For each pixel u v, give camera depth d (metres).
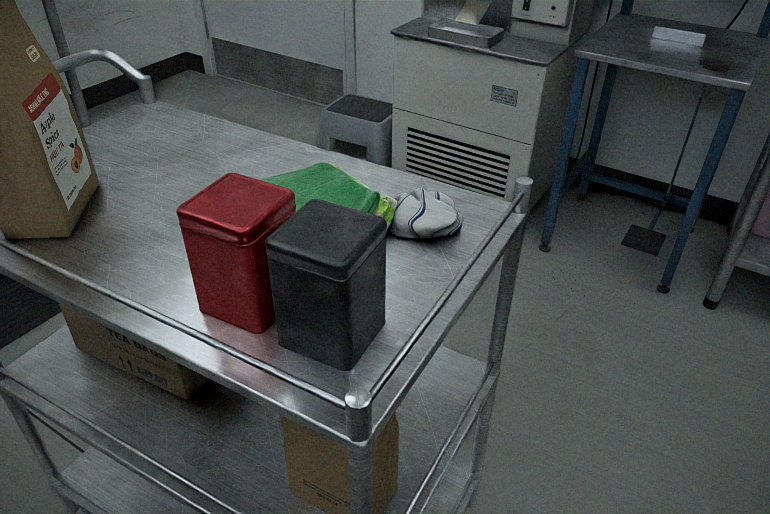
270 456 0.878
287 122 2.911
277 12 2.900
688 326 1.825
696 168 2.217
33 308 1.848
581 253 2.108
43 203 0.724
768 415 1.566
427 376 1.002
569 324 1.825
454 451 0.889
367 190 0.779
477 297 1.917
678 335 1.794
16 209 0.727
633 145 2.298
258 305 0.603
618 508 1.356
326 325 0.559
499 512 1.345
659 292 1.948
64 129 0.752
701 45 1.726
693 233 2.213
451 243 0.756
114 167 0.896
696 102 2.104
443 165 2.205
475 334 1.786
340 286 0.522
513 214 0.810
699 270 2.041
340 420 0.541
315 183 0.819
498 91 1.940
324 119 2.503
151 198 0.830
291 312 0.573
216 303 0.627
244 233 0.549
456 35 1.915
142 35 3.125
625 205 2.359
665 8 2.009
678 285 1.977
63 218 0.738
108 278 0.694
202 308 0.645
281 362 0.595
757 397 1.612
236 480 0.847
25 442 1.474
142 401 0.954
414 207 0.756
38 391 0.924
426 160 2.235
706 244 2.160
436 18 2.125
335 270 0.512
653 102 2.181
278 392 0.565
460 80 1.994
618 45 1.728
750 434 1.519
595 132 2.217
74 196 0.770
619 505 1.362
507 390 1.620
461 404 0.957
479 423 1.086
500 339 0.953
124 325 0.634
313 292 0.542
